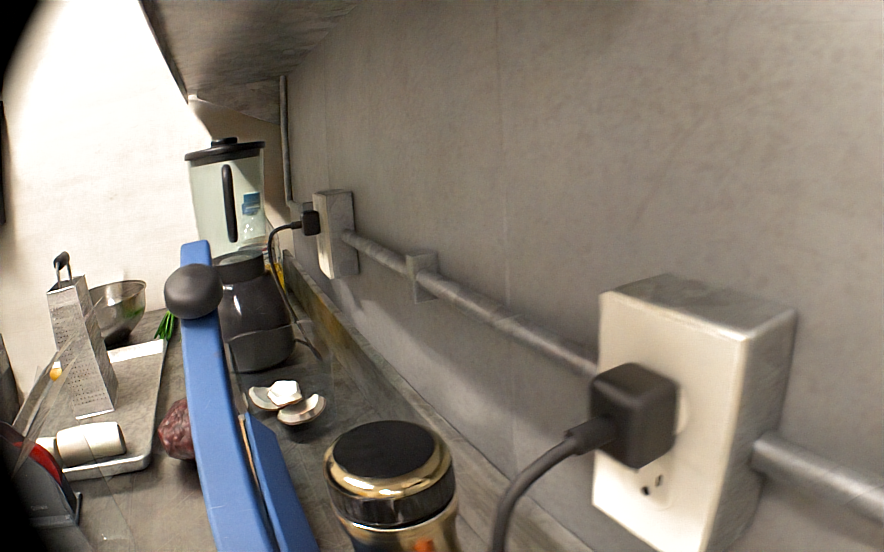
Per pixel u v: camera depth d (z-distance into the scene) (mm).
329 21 626
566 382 329
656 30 215
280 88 1051
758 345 164
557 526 323
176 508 409
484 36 337
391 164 529
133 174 980
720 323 174
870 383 157
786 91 169
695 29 197
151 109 972
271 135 1185
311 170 918
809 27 152
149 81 948
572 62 269
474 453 414
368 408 659
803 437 186
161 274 1077
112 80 879
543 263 328
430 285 427
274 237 1248
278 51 764
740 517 198
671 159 227
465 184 396
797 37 157
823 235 169
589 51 256
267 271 792
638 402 171
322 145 808
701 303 192
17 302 795
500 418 419
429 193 457
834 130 155
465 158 389
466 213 403
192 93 995
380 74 522
